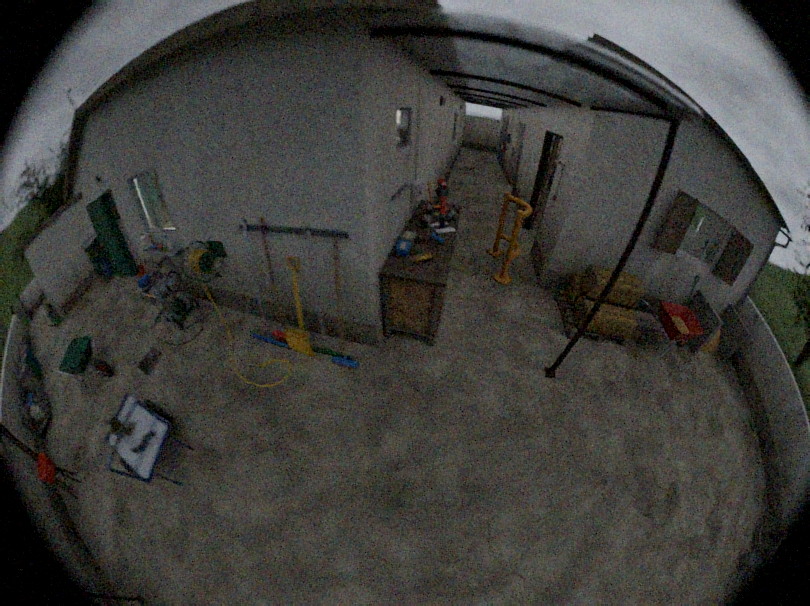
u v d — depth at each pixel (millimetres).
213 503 1237
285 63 947
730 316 2317
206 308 2861
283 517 1326
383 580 1058
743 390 1760
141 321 2531
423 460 1806
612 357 2565
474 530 1371
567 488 1544
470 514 1471
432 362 2518
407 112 2017
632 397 2133
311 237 1835
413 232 2529
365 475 1685
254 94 1091
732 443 1238
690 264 2379
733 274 1924
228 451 1625
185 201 1802
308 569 1043
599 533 1165
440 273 2163
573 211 2611
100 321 2346
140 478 800
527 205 3121
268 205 1700
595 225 2628
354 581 1028
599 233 2677
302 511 1396
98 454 947
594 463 1671
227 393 2040
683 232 2092
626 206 2318
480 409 2152
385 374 2392
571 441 1866
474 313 3046
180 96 1026
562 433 1934
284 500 1433
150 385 1864
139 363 2024
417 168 2799
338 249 1862
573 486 1548
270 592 803
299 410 2040
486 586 1005
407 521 1431
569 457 1754
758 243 1443
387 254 2311
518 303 3214
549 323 2968
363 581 1037
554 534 1260
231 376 2187
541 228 3664
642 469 1506
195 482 1314
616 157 1995
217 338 2518
